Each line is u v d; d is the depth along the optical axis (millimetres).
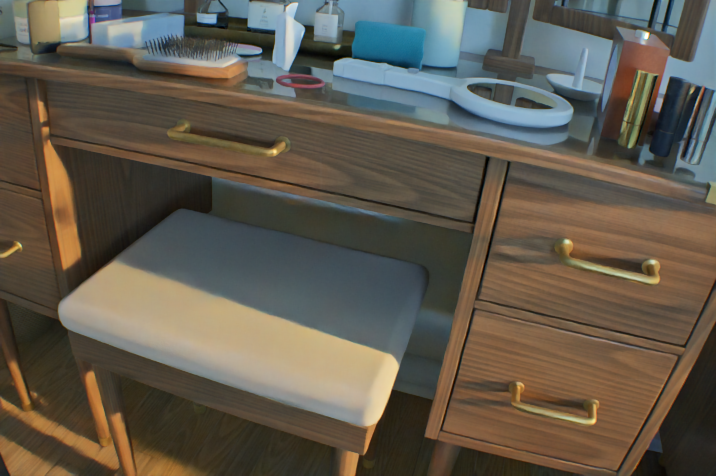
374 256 862
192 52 606
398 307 753
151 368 689
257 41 744
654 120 612
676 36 631
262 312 713
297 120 576
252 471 1010
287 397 625
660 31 647
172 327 667
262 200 1153
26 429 1009
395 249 1118
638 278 498
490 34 887
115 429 811
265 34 738
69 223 758
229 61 595
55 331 1273
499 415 661
